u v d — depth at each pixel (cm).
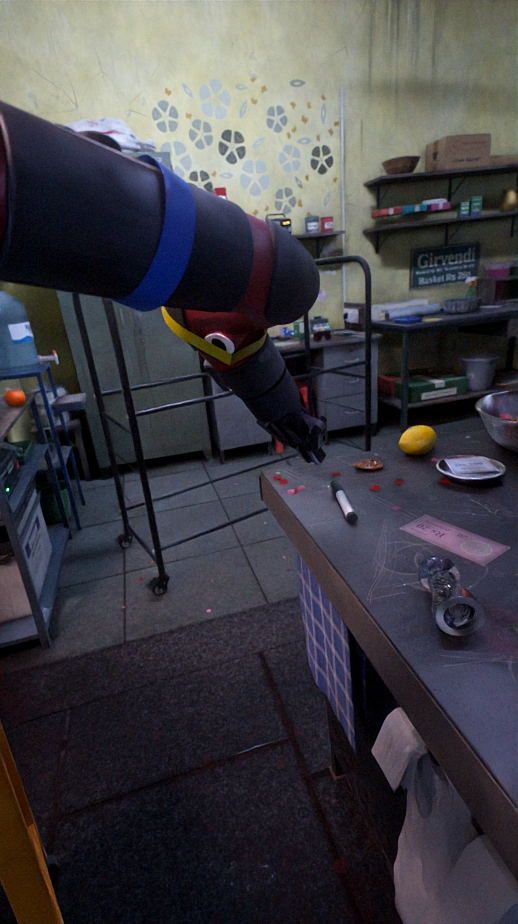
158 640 177.8
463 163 344.0
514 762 38.5
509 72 356.8
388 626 53.0
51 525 274.2
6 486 172.9
